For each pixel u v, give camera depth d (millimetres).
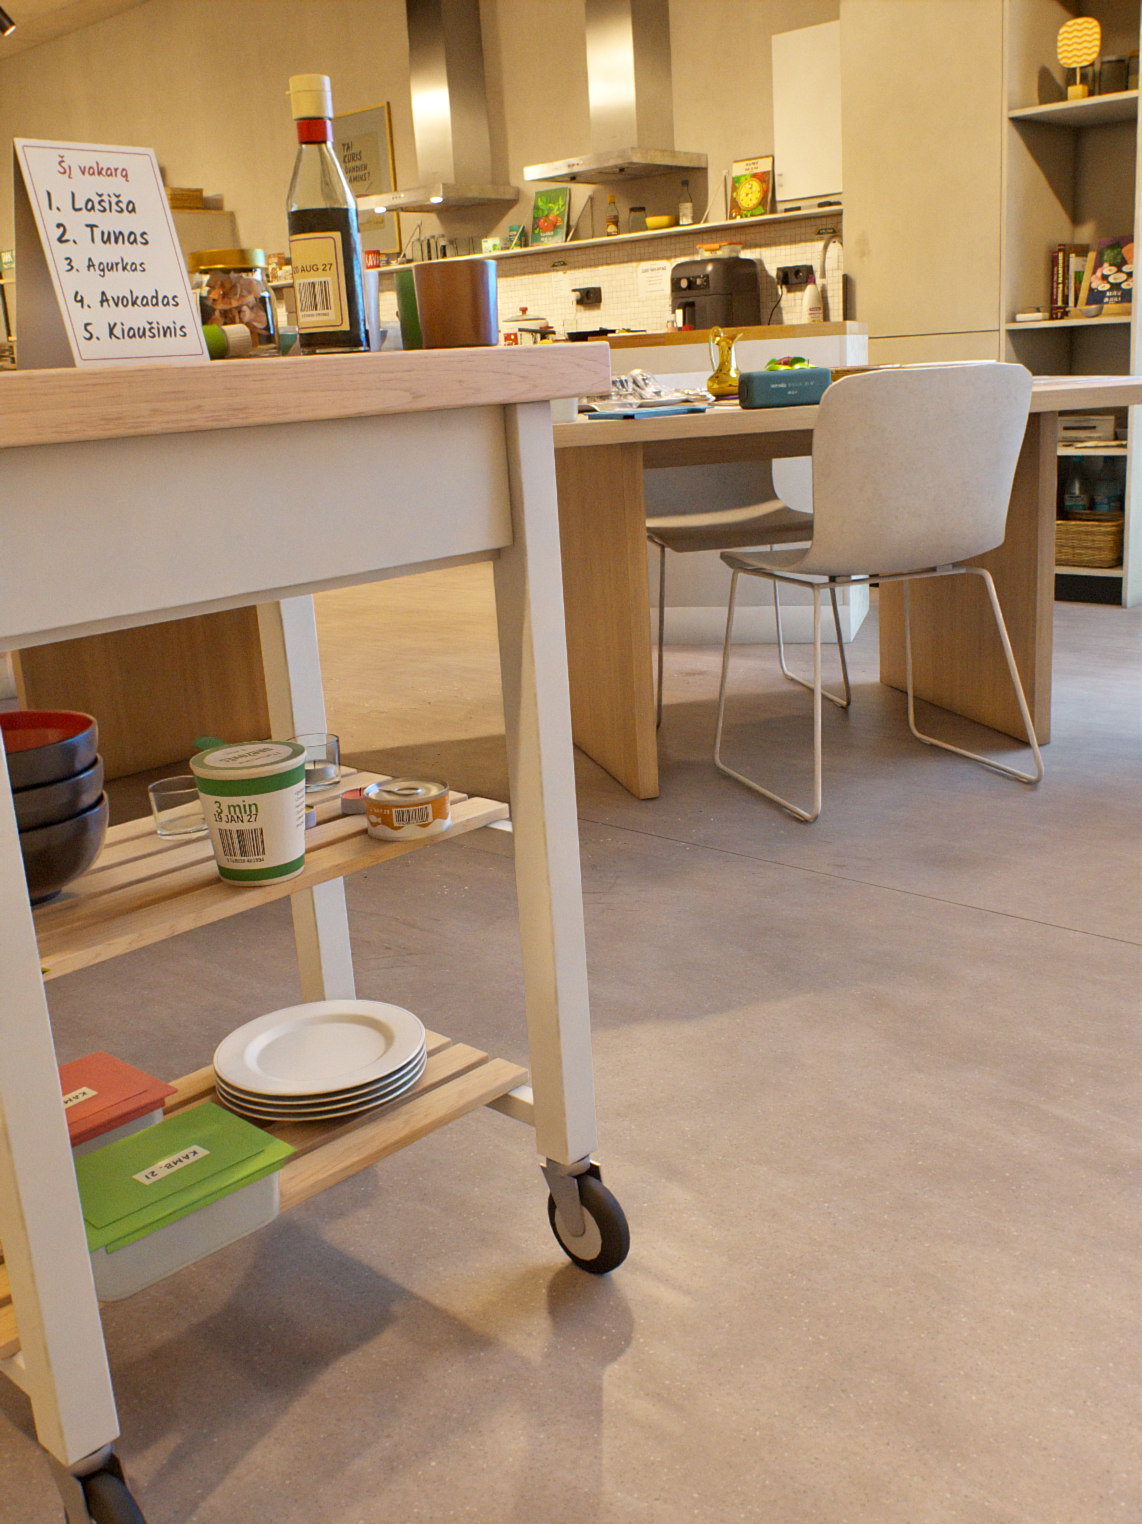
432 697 4058
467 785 3185
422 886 2580
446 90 6728
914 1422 1229
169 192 8218
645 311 6533
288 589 1132
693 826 2816
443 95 6748
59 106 9383
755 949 2221
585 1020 1408
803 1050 1893
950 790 2942
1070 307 4937
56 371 920
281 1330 1398
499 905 2467
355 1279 1471
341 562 1143
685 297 5993
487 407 1229
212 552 1059
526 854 1356
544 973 1377
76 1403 1058
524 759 1328
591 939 2298
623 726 3038
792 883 2485
